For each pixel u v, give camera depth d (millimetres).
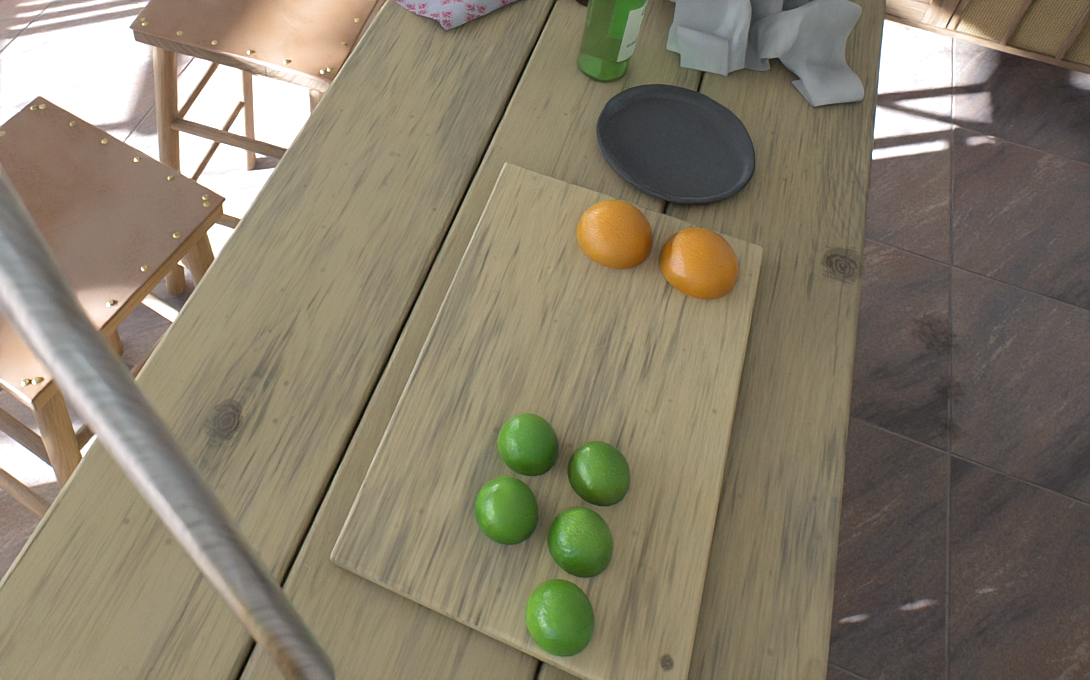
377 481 790
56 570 745
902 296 2128
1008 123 2512
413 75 1139
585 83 1140
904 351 2032
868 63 1181
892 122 2500
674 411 842
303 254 957
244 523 775
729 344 890
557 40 1191
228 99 2476
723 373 869
